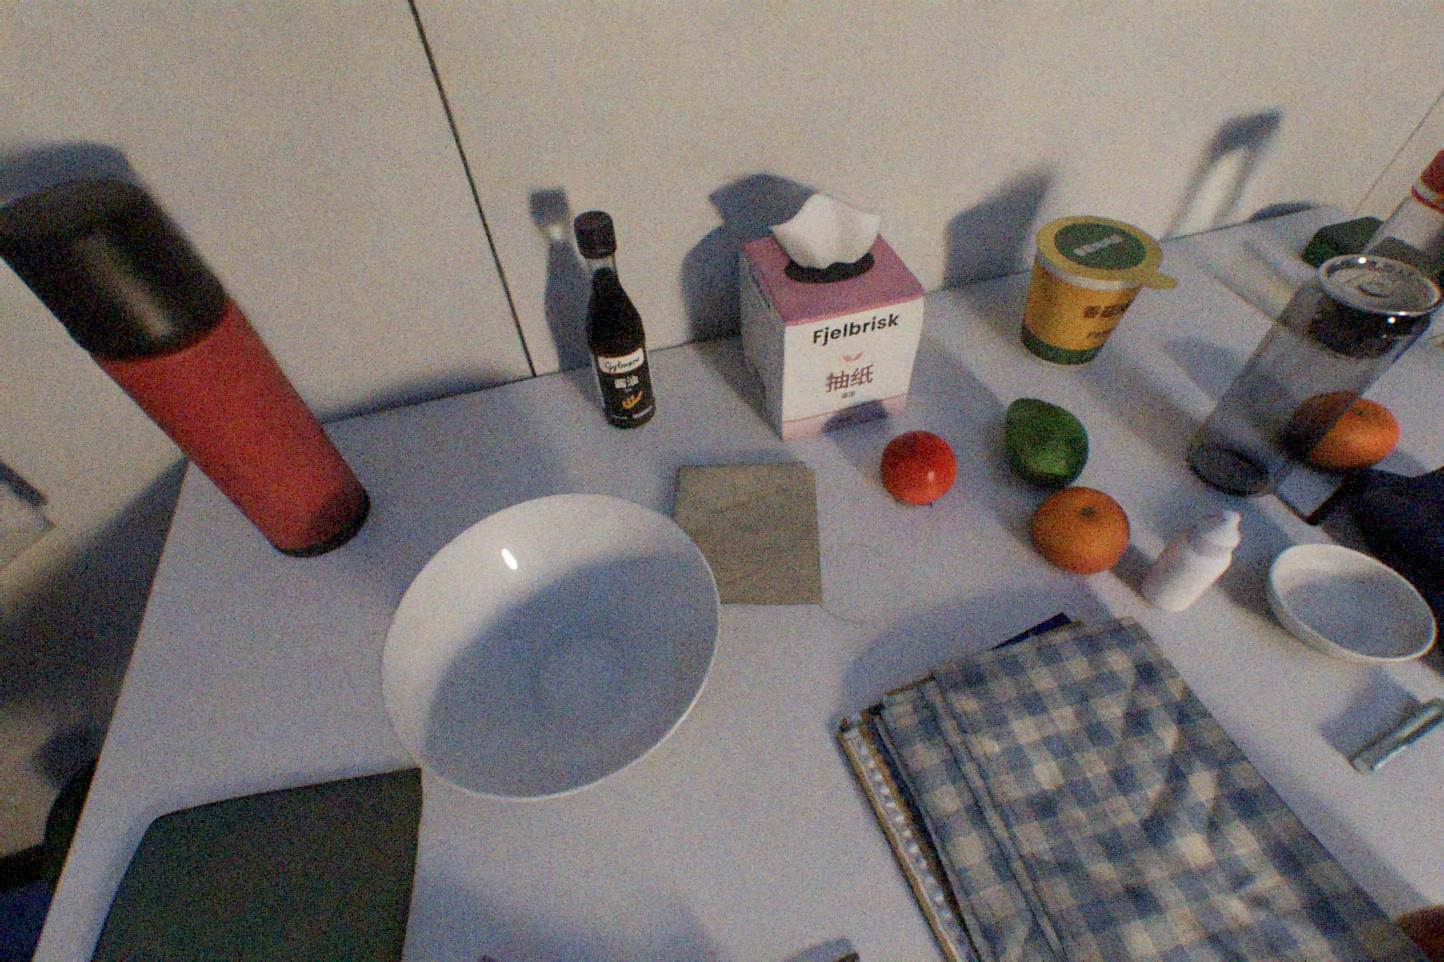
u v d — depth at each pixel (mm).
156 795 424
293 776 427
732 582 501
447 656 415
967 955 351
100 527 650
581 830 401
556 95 488
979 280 731
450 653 418
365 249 530
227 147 457
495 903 379
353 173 489
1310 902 349
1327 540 506
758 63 511
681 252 608
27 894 948
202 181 468
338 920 370
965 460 569
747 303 581
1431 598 462
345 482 523
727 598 493
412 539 540
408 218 522
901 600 488
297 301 544
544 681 452
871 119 567
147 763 436
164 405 406
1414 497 491
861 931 364
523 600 457
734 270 637
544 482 572
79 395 552
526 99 485
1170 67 610
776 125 548
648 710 400
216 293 402
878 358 545
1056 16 548
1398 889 369
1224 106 656
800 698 446
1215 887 355
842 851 388
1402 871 374
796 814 402
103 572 690
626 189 553
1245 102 660
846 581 500
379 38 437
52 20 394
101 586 702
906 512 537
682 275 626
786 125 551
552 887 382
